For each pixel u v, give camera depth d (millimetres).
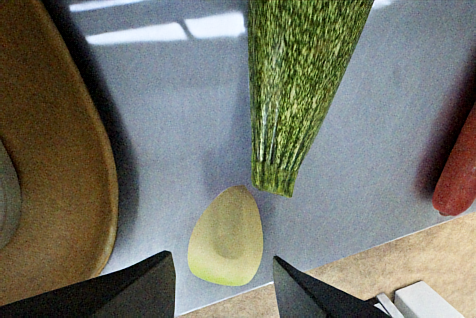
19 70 86
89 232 126
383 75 129
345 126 140
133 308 56
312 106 96
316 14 75
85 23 85
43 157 104
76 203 118
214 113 115
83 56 90
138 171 120
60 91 90
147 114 107
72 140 101
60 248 129
